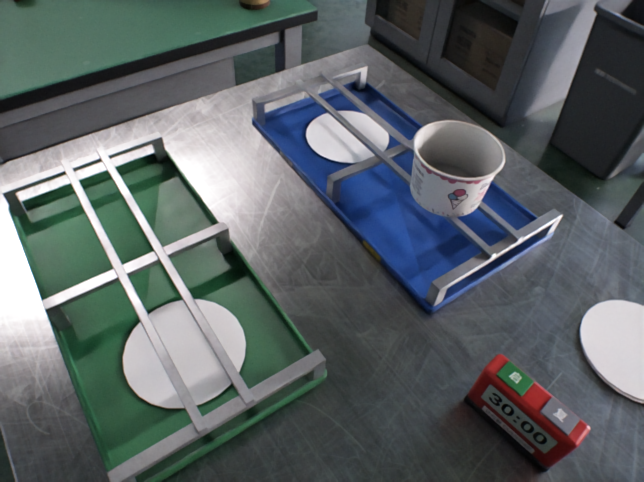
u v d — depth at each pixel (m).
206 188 0.595
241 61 2.276
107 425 0.407
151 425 0.409
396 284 0.515
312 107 0.704
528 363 0.462
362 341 0.471
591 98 1.727
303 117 0.688
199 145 0.646
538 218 0.528
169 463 0.390
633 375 0.453
